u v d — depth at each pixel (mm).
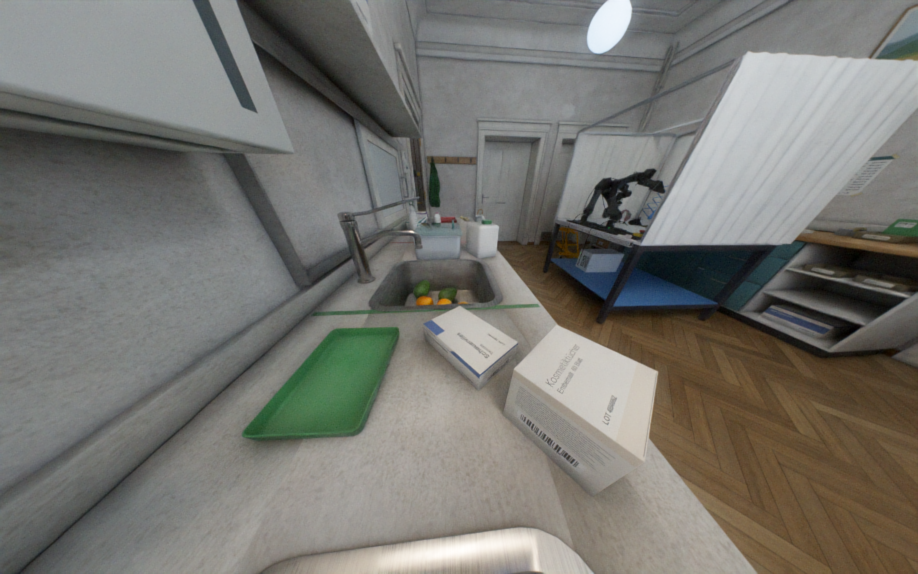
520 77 2774
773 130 988
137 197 234
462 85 2769
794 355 1422
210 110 184
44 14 109
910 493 772
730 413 1044
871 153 1069
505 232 4370
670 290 1883
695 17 2302
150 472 211
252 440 239
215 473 211
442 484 205
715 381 1219
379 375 298
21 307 169
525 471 215
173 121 159
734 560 165
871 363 1363
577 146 2050
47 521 167
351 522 181
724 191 1125
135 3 141
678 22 2373
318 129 568
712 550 169
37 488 163
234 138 205
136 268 231
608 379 201
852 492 773
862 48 1487
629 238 1440
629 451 146
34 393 173
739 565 163
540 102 2941
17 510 155
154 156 248
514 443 239
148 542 170
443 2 2156
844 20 1550
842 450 899
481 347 323
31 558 160
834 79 888
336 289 630
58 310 185
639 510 190
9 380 163
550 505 192
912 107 967
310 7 377
